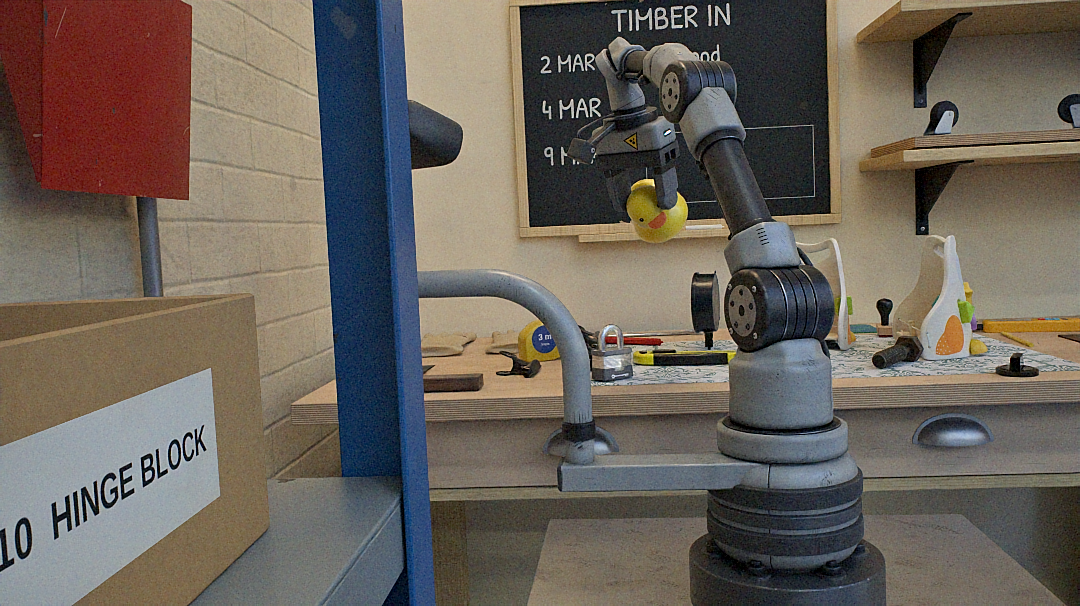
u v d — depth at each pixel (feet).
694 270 6.028
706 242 6.009
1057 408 3.875
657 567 3.117
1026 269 5.878
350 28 1.246
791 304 2.616
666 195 3.772
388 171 1.142
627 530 3.510
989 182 5.854
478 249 6.120
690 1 5.862
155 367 0.797
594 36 5.921
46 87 2.345
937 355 4.252
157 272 3.151
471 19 6.009
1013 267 5.882
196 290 3.650
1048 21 5.410
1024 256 5.872
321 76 1.254
